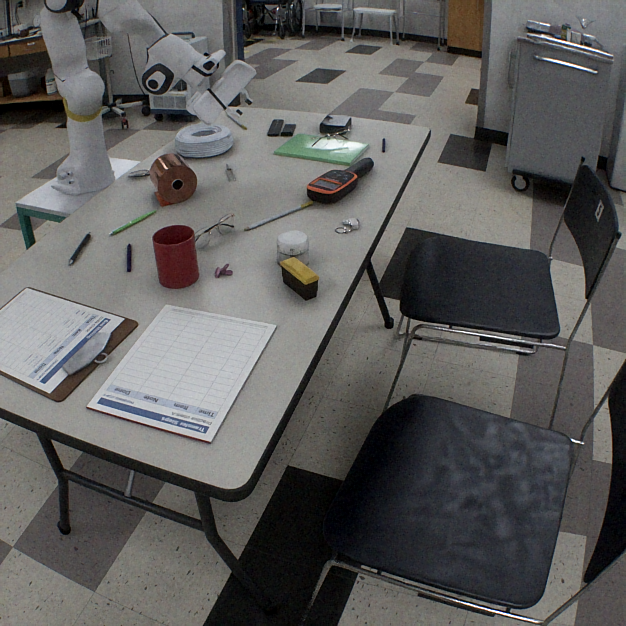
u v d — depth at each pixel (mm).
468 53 6306
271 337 1024
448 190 3177
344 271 1179
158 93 1486
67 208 1609
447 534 1046
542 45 2555
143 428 864
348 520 1088
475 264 1755
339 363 2088
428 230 2815
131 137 3967
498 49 3388
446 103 4547
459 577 969
